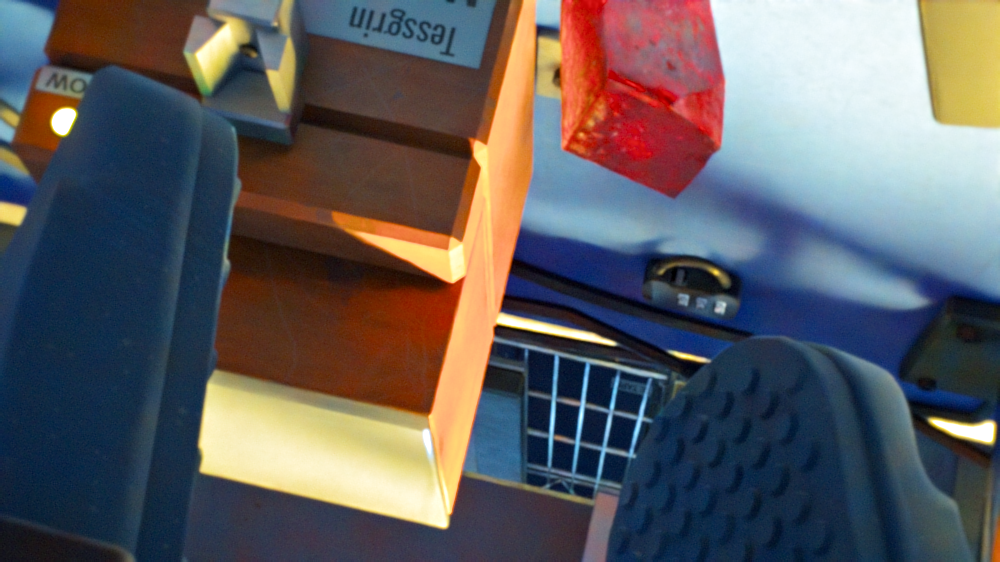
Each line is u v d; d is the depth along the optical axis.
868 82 0.508
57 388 0.105
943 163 0.547
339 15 0.457
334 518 0.777
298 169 0.444
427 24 0.456
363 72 0.452
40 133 0.448
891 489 0.142
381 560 0.771
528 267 0.725
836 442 0.143
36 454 0.102
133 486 0.104
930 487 0.145
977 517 1.283
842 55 0.496
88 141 0.124
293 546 0.773
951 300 0.646
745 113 0.546
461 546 0.772
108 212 0.116
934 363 0.695
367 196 0.441
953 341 0.666
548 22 0.519
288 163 0.444
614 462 3.342
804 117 0.539
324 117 0.450
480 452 1.516
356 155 0.445
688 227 0.647
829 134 0.546
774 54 0.505
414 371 0.457
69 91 0.451
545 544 0.772
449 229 0.438
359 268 0.466
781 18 0.485
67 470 0.102
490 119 0.450
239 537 0.775
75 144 0.128
